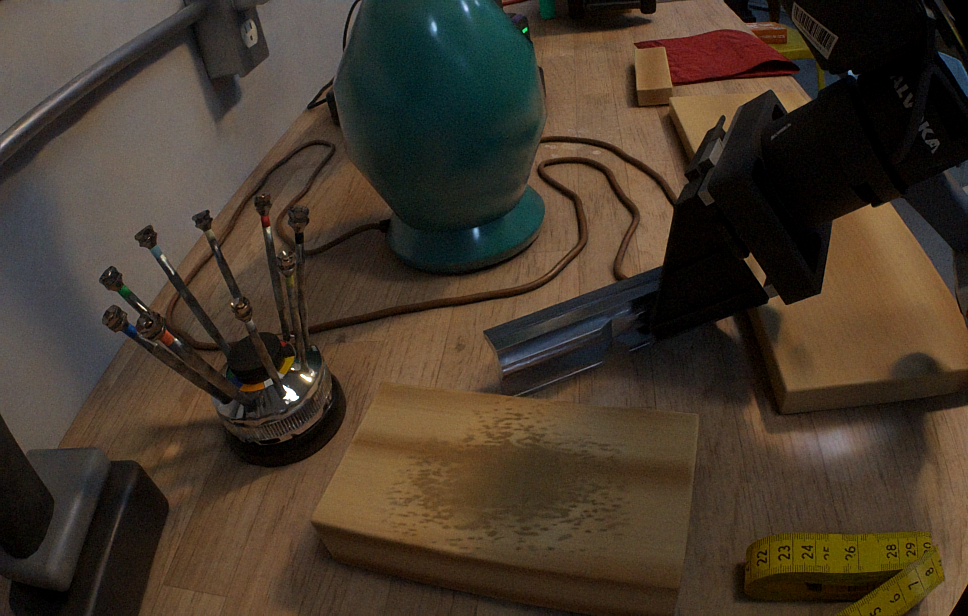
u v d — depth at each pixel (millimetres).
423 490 278
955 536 231
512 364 345
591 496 261
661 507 250
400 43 369
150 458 373
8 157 333
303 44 830
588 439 285
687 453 268
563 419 296
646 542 239
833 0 207
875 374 300
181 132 567
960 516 238
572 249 458
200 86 595
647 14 929
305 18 834
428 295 453
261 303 483
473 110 381
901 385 296
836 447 294
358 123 401
